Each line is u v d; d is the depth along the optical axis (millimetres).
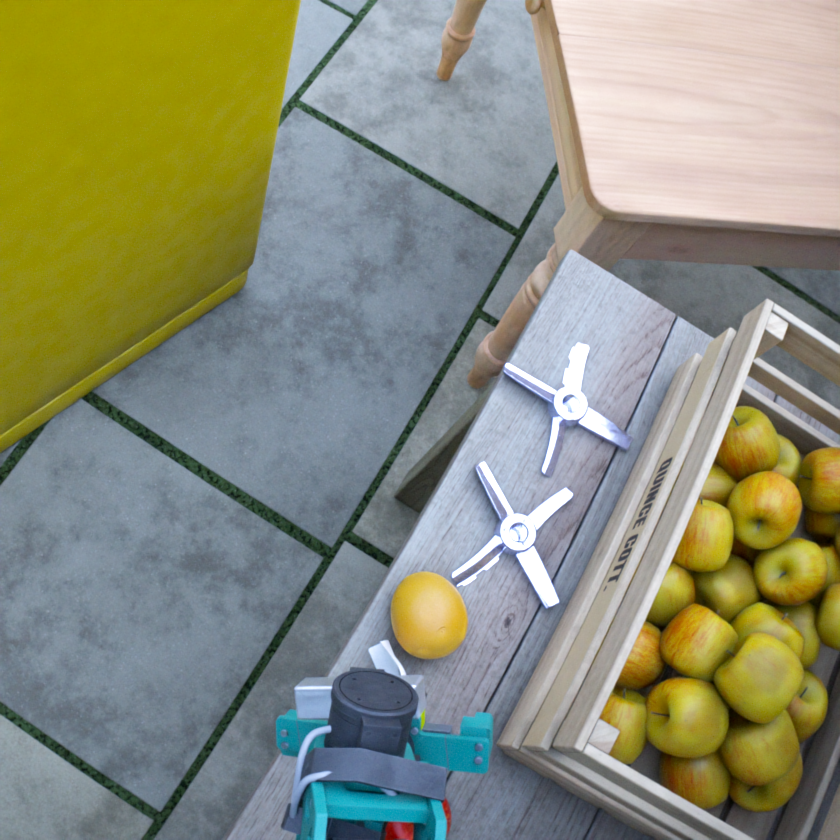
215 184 1458
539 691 840
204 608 1666
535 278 1474
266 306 1920
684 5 1349
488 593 931
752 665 759
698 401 901
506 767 861
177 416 1809
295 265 1964
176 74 1144
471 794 848
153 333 1788
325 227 2007
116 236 1375
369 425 1836
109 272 1452
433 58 2223
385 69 2195
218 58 1178
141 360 1849
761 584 864
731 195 1208
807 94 1304
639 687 846
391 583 927
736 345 883
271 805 831
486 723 675
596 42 1297
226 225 1611
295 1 1190
